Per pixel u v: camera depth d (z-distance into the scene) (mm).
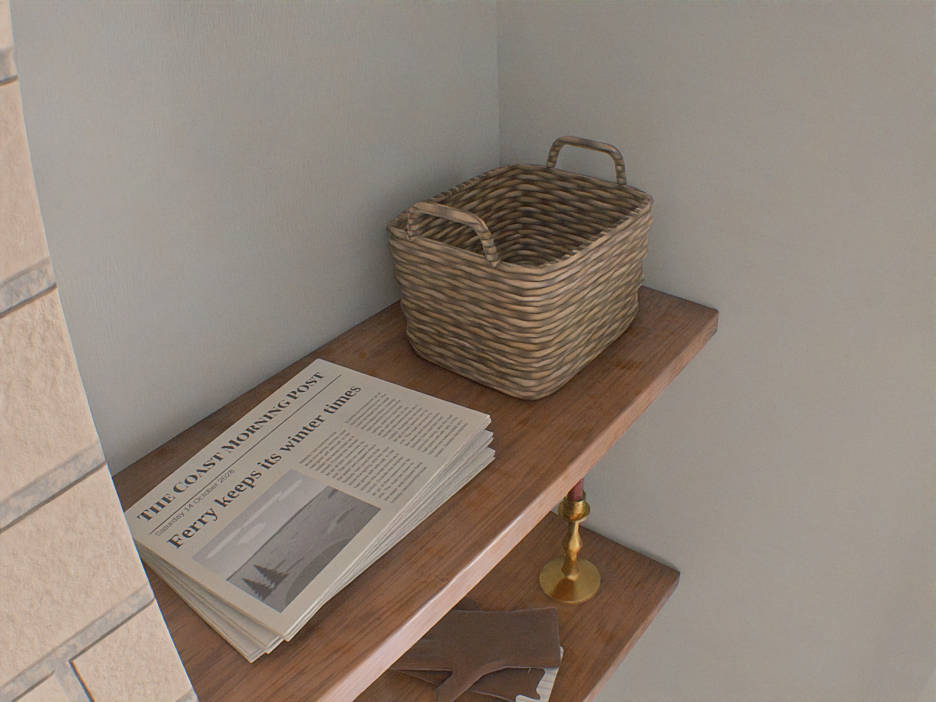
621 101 895
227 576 546
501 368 761
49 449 271
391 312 926
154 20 594
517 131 1010
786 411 909
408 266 778
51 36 520
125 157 615
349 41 781
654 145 891
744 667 1110
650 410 1048
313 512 606
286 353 837
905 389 789
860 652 953
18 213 237
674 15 804
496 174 910
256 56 695
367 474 644
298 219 799
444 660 961
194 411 755
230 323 764
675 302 924
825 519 924
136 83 601
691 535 1083
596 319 788
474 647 974
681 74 830
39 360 259
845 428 861
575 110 941
